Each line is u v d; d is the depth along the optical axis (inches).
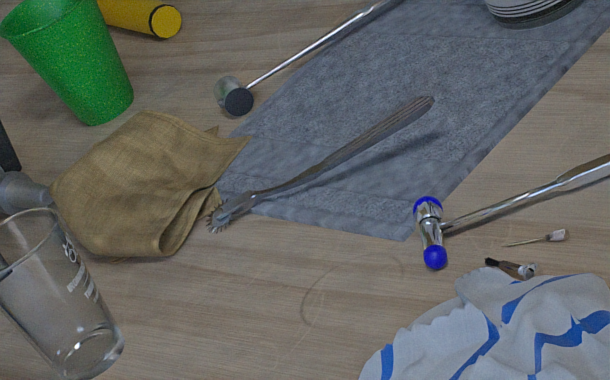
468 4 45.27
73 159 49.44
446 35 44.31
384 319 34.82
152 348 38.23
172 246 41.76
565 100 38.88
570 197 35.38
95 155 44.51
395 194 38.58
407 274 35.84
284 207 40.55
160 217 41.98
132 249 41.63
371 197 38.98
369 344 34.31
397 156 40.05
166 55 52.90
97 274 42.56
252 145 44.19
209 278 39.70
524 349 29.24
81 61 49.09
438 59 43.35
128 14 54.66
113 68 49.96
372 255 37.14
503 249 34.93
